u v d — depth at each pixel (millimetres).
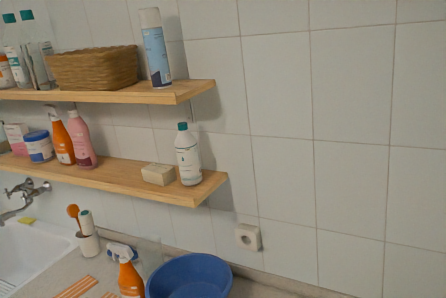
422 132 899
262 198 1220
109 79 1120
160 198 1152
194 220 1426
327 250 1172
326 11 901
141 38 1213
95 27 1294
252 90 1084
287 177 1140
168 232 1533
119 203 1624
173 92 965
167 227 1523
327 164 1057
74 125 1352
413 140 916
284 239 1241
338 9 886
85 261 1609
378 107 927
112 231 1715
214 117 1190
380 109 927
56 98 1217
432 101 863
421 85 861
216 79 1131
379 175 994
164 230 1541
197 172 1171
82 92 1141
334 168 1051
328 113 997
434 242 990
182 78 1193
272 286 1332
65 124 1597
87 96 1137
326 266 1198
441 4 784
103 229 1741
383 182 996
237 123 1155
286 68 1007
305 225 1176
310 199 1130
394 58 867
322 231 1153
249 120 1129
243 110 1126
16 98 1332
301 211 1163
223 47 1077
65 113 1567
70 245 1775
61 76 1202
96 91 1111
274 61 1016
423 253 1017
